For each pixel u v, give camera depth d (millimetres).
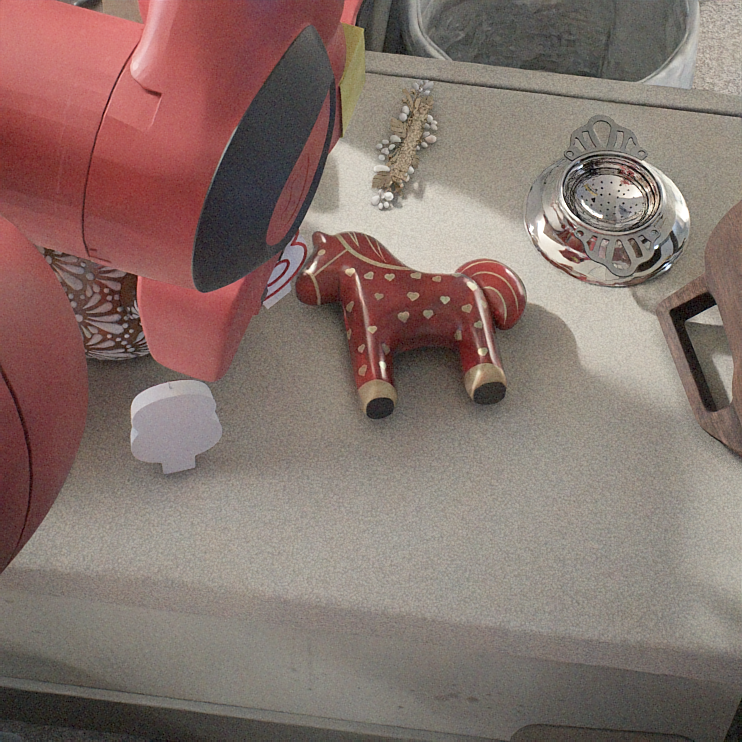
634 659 1008
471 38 2275
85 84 678
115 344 1043
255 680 1773
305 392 1086
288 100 693
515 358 1111
